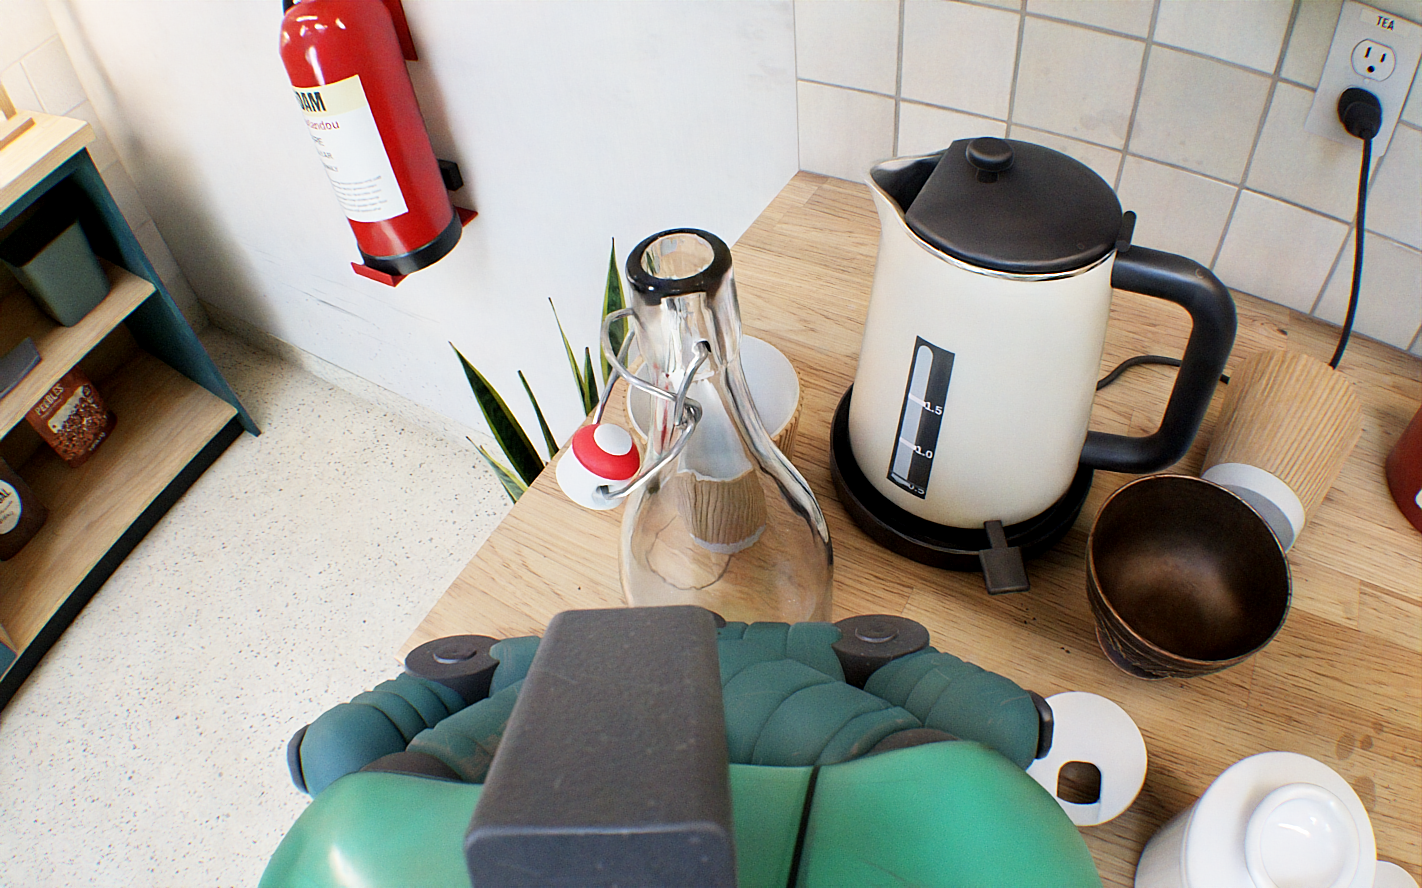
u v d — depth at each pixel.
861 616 0.128
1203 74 0.540
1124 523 0.447
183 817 1.227
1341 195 0.538
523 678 0.109
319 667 1.447
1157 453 0.446
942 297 0.385
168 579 1.597
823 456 0.565
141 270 1.481
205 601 1.556
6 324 1.481
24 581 1.461
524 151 1.004
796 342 0.643
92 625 1.515
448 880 0.058
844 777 0.073
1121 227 0.370
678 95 0.825
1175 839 0.322
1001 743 0.096
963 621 0.473
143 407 1.819
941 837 0.064
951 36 0.629
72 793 1.238
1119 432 0.559
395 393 1.798
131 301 1.459
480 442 1.730
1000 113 0.657
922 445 0.448
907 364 0.426
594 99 0.884
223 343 2.145
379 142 0.915
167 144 1.543
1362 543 0.474
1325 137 0.515
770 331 0.653
